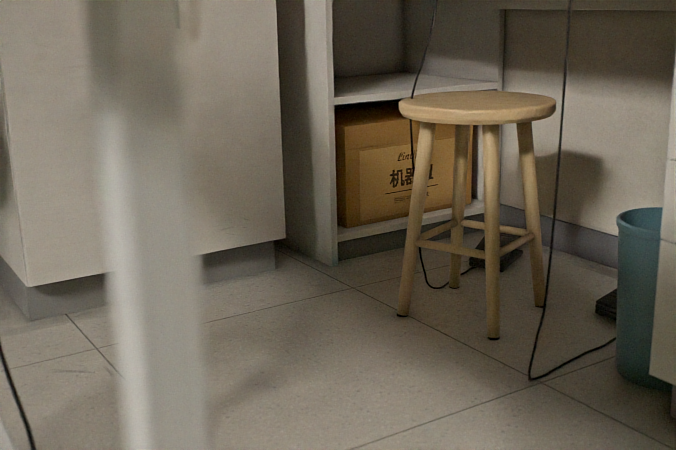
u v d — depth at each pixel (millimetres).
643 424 1325
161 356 351
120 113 319
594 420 1340
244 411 1394
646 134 1924
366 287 1964
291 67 2123
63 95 1682
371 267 2105
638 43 1903
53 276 1751
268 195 1982
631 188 1985
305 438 1306
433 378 1497
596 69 2015
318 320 1773
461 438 1295
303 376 1517
